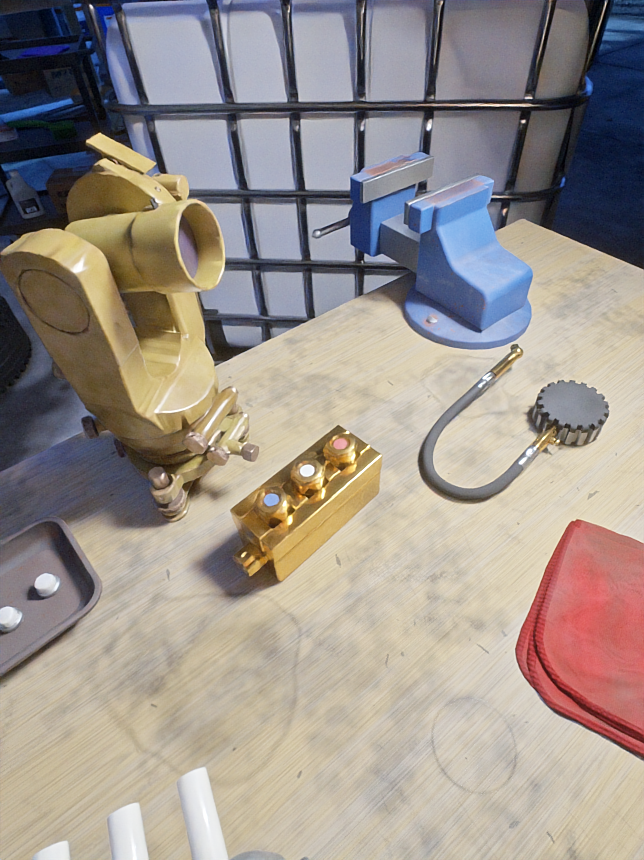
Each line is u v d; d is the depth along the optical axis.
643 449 0.514
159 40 1.154
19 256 0.294
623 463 0.504
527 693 0.369
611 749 0.342
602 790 0.328
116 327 0.336
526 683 0.373
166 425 0.412
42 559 0.452
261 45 1.128
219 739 0.359
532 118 1.152
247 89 1.190
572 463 0.507
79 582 0.434
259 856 0.229
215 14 1.072
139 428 0.408
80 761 0.354
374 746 0.351
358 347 0.647
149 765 0.351
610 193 2.870
